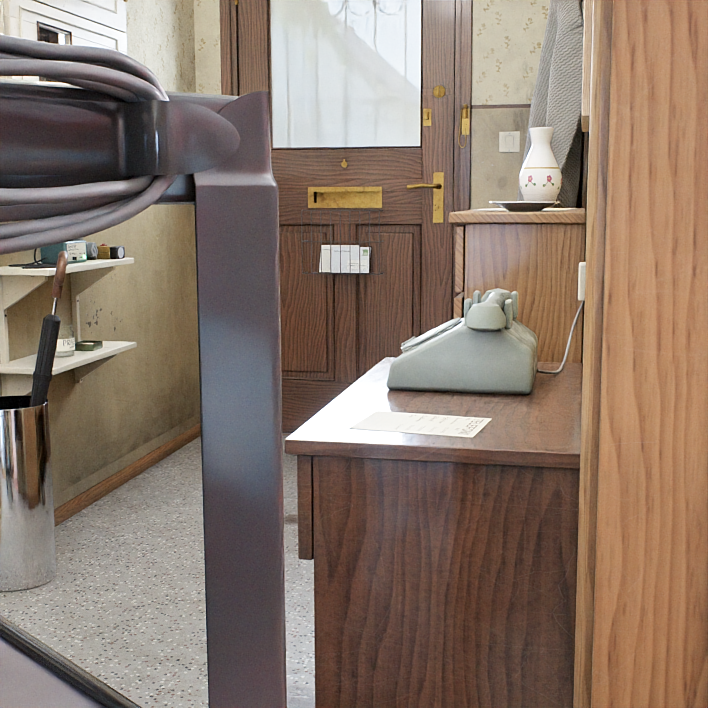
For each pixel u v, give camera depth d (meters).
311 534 1.201
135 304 3.816
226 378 0.524
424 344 1.468
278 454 0.552
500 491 1.145
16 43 0.428
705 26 0.739
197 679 2.216
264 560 0.553
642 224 0.767
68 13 2.944
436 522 1.165
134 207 0.461
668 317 0.772
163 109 0.461
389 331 4.331
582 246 1.917
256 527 0.547
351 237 4.305
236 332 0.525
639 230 0.768
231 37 4.283
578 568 0.841
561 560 1.141
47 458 2.745
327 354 4.409
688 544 0.793
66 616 2.552
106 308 3.583
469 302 1.449
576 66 2.629
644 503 0.795
